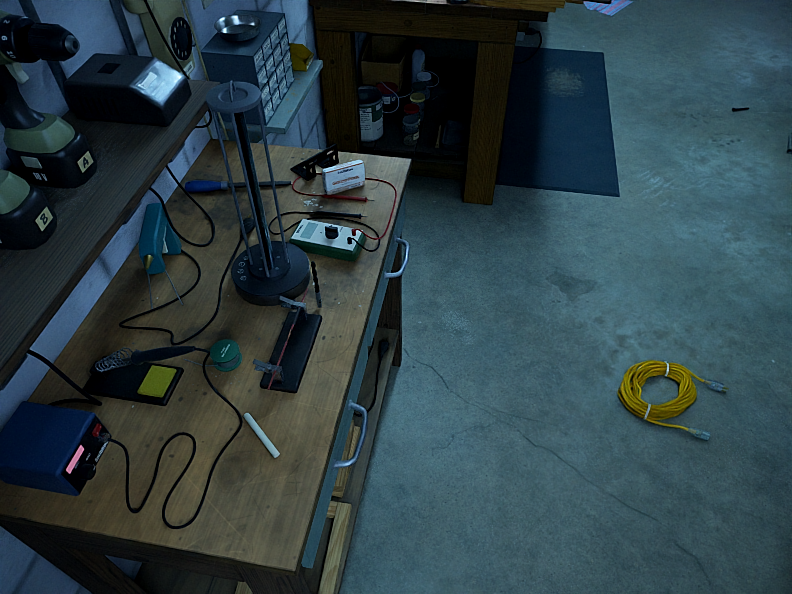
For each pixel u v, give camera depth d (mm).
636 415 2008
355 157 1532
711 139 3131
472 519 1778
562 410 2029
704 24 4075
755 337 2237
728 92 3457
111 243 1229
